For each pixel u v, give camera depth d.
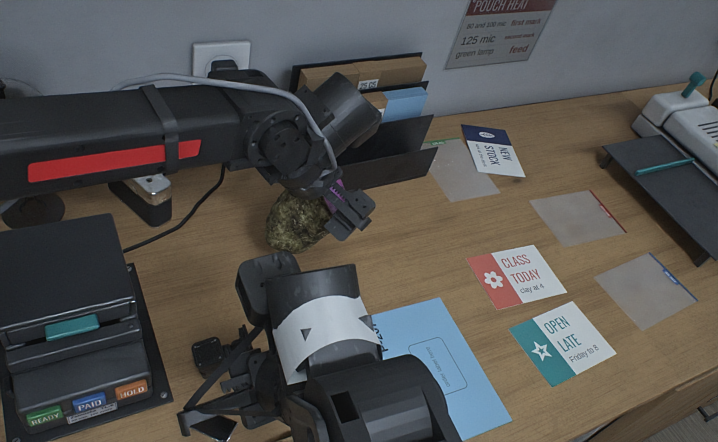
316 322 0.344
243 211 0.885
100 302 0.596
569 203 1.070
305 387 0.323
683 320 0.933
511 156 1.124
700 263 1.019
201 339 0.729
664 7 1.219
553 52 1.169
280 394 0.390
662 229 1.079
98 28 0.727
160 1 0.736
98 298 0.598
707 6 1.287
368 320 0.357
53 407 0.581
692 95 1.248
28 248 0.619
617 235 1.039
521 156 1.135
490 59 1.100
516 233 0.985
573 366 0.824
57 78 0.754
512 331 0.842
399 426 0.290
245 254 0.831
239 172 0.938
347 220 0.650
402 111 0.943
